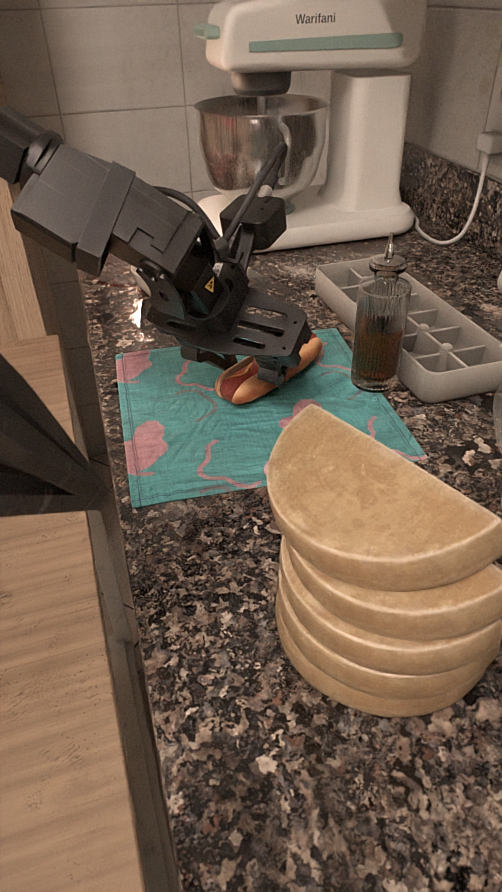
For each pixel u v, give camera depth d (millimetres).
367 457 312
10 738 401
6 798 372
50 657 449
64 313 1693
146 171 1532
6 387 231
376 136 934
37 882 337
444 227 1019
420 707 338
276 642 391
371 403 605
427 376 582
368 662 307
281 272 883
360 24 834
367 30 840
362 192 980
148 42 1372
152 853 956
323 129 901
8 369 239
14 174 395
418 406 601
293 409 599
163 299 461
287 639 370
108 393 633
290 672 374
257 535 467
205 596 421
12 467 248
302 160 893
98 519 1053
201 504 496
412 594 282
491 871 289
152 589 427
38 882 337
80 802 369
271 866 292
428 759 331
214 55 850
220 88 1468
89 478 252
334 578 299
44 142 390
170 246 416
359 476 305
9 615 480
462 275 859
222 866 293
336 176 1006
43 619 476
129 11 1329
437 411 593
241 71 835
